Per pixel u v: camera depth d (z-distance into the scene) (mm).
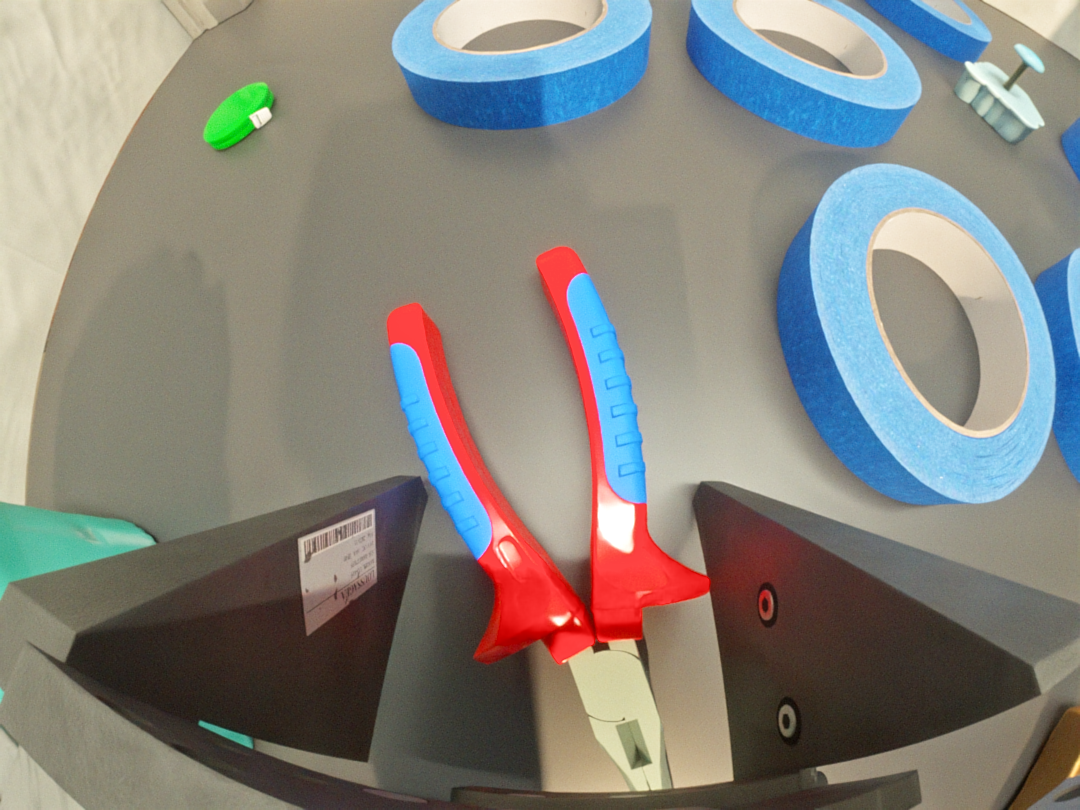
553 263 119
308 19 213
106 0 136
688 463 121
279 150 174
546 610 94
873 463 100
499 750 109
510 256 142
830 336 98
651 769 86
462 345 137
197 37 259
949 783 78
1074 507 91
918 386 116
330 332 145
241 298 156
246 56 214
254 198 169
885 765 88
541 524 123
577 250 140
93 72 164
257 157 176
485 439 130
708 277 132
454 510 106
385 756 112
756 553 72
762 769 53
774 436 120
